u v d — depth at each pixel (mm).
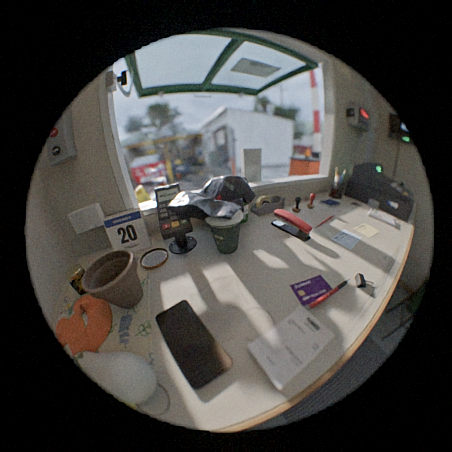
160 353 170
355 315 186
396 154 736
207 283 295
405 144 598
